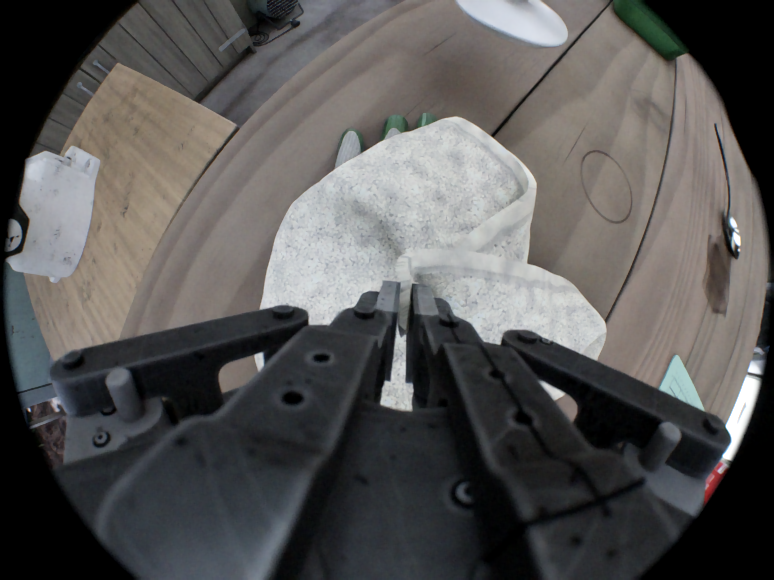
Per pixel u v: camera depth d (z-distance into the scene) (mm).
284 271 133
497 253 111
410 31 161
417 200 122
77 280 180
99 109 180
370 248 137
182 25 477
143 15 310
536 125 161
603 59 160
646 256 160
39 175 96
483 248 110
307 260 134
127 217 180
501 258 108
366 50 161
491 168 127
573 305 130
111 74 180
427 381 63
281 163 161
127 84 180
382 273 137
